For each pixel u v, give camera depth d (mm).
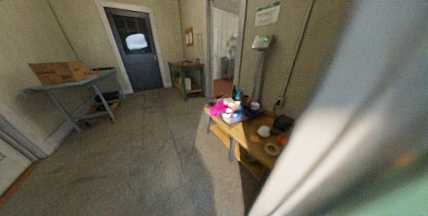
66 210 703
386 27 129
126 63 2642
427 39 103
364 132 172
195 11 2167
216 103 1285
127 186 885
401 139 140
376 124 158
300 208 317
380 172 180
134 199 805
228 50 4059
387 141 152
